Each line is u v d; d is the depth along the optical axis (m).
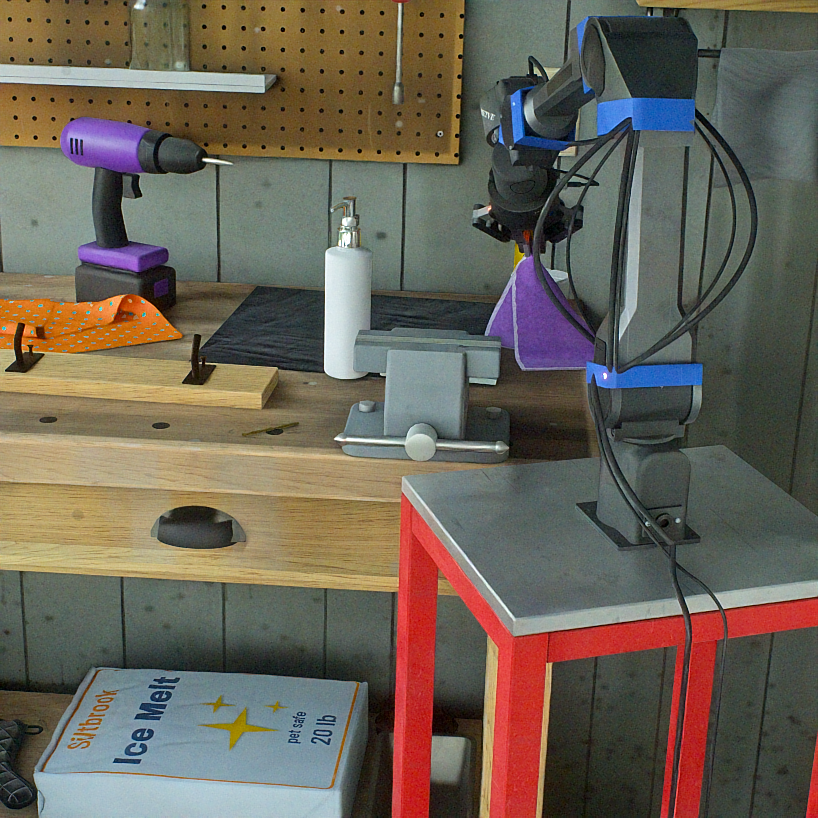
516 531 1.374
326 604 2.345
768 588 1.288
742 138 1.932
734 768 2.389
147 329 1.958
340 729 2.092
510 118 1.585
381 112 2.058
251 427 1.665
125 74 1.965
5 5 2.044
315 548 1.701
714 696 2.349
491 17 2.030
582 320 1.886
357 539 1.694
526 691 1.250
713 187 1.956
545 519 1.399
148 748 2.046
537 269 1.315
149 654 2.391
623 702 2.363
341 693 2.179
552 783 2.419
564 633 1.244
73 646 2.395
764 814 2.413
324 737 2.074
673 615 1.270
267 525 1.695
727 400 2.187
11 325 1.911
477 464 1.594
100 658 2.399
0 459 1.628
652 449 1.333
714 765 2.390
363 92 2.050
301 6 2.018
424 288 2.161
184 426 1.662
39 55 2.063
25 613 2.381
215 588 2.344
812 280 2.120
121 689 2.189
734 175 1.950
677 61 1.297
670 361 1.335
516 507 1.422
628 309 1.319
